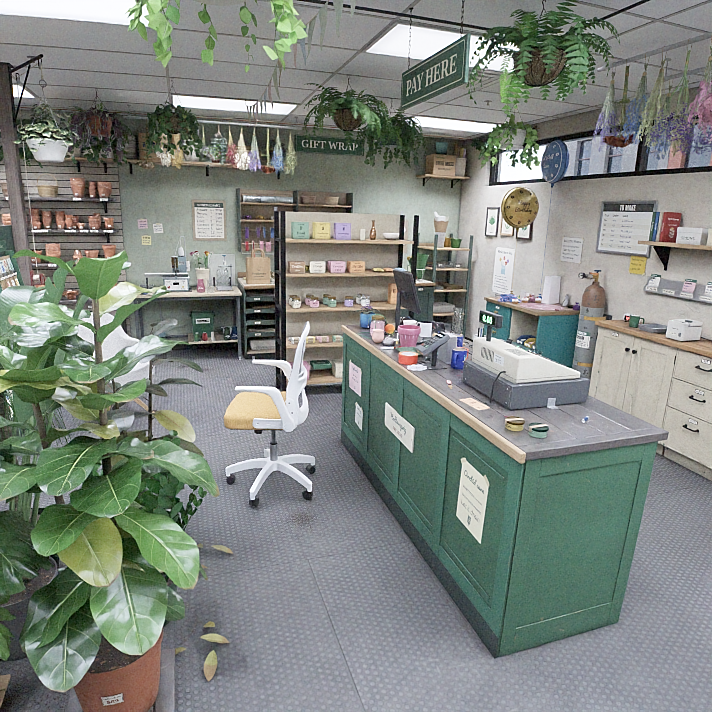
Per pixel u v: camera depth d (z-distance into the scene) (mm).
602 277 4813
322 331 5230
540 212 5605
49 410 1450
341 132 6478
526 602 2022
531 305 5191
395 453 2962
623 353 4166
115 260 1249
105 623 1348
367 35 3030
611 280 4711
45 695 1807
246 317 6290
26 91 4511
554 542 1979
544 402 2235
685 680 1942
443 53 2296
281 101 4915
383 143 4505
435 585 2470
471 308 7108
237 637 2121
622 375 4180
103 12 2687
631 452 1976
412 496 2779
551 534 1962
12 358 1439
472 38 2988
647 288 4292
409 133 4619
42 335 1377
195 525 2889
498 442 1918
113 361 1232
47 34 3048
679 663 2023
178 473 1498
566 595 2086
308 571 2544
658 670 1991
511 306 5215
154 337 1552
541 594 2037
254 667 1979
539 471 1851
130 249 6083
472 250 6993
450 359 2887
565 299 5196
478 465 2110
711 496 3330
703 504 3231
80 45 3267
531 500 1877
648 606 2343
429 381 2553
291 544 2752
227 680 1915
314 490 3306
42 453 1280
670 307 4130
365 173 6708
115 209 5904
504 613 1998
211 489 1570
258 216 6346
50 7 2606
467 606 2241
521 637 2064
